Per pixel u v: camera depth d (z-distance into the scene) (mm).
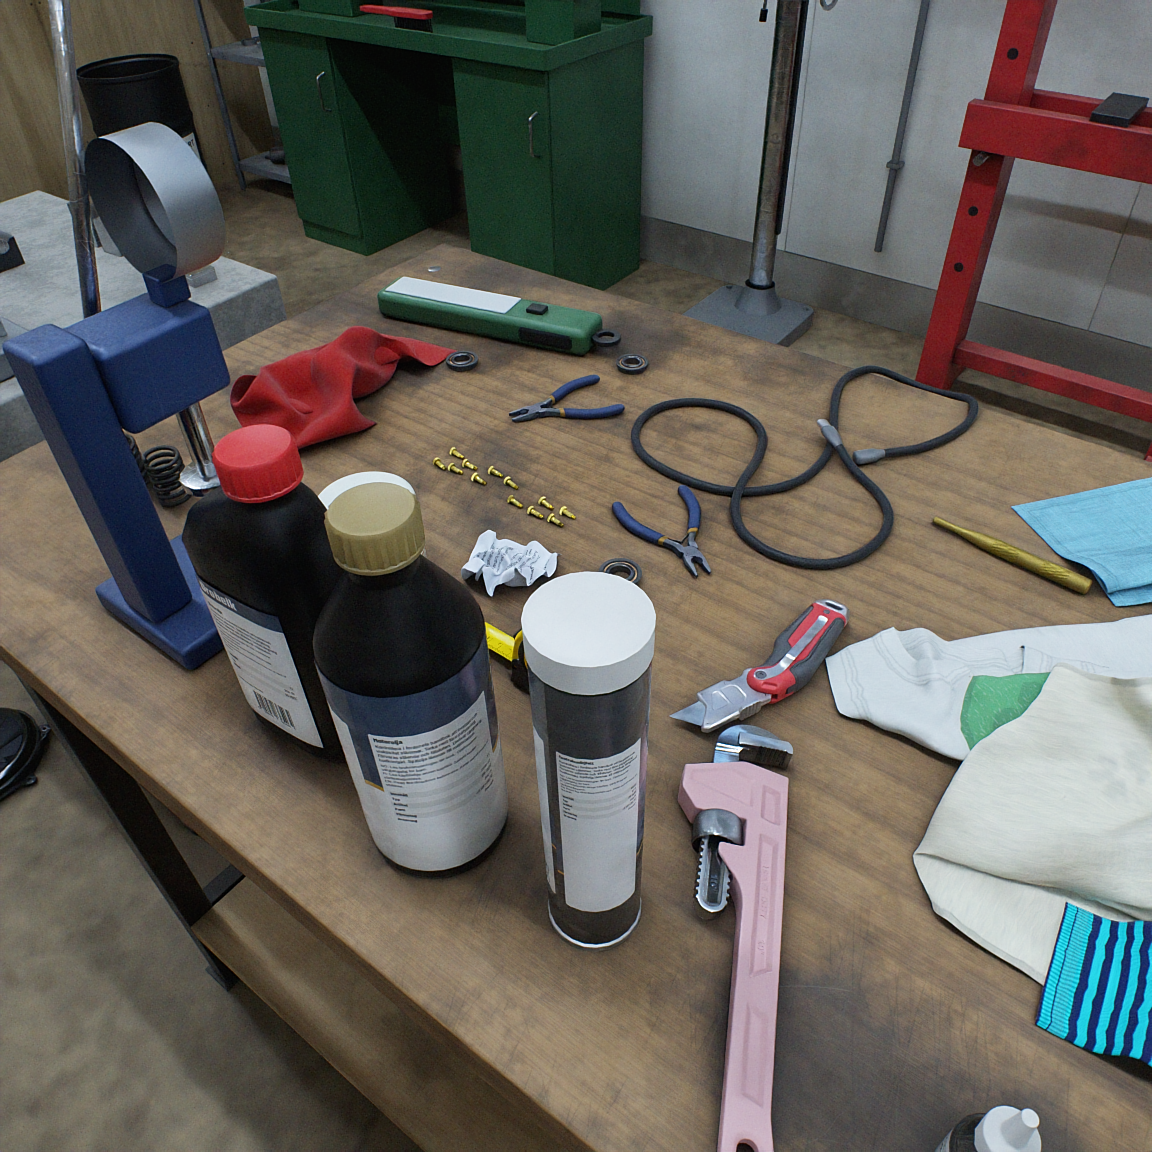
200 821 564
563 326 969
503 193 2814
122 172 571
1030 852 509
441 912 512
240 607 503
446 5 3136
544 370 962
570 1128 429
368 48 3047
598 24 2633
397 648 409
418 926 506
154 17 3575
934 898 504
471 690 441
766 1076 429
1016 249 2532
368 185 3281
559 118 2601
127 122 3312
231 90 3962
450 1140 1045
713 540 749
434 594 418
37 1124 1229
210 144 3985
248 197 3931
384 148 3272
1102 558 703
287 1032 1321
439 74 3302
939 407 894
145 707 628
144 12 3537
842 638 664
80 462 560
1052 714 577
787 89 2452
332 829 553
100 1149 1206
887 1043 453
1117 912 500
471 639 431
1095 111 1911
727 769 553
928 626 671
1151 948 466
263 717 592
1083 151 1952
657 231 3236
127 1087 1265
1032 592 695
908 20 2374
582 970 485
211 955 1312
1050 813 530
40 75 3329
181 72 3753
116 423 568
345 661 413
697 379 942
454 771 463
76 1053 1300
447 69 3267
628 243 3147
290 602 484
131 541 610
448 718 436
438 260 1182
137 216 588
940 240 2647
